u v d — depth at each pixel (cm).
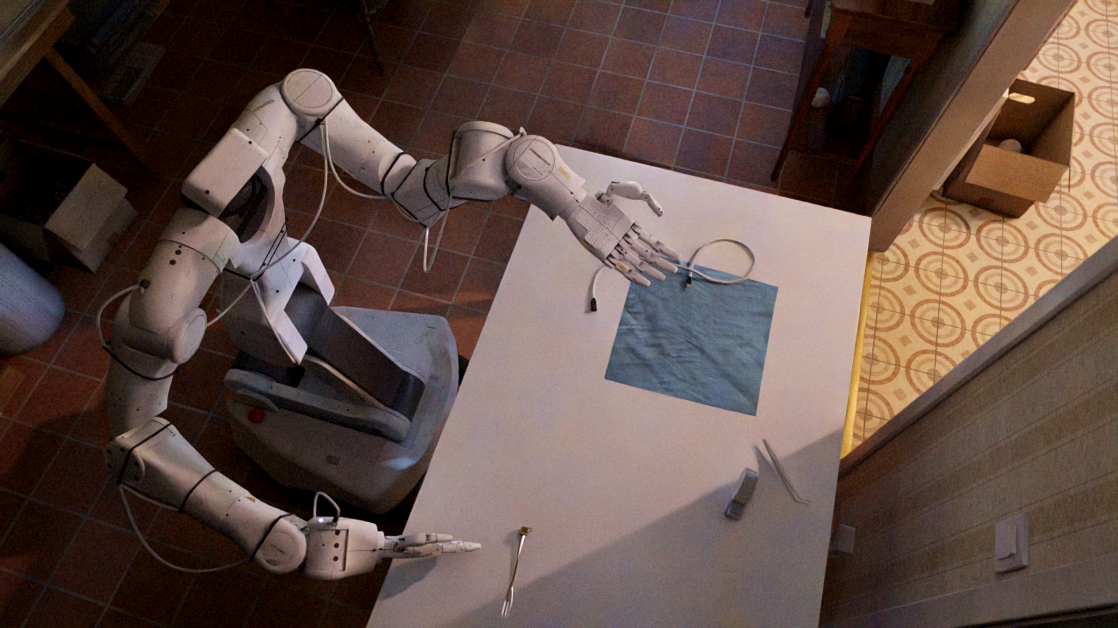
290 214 268.1
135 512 219.0
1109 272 104.3
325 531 121.9
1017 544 108.6
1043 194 243.9
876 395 233.7
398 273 256.2
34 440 229.6
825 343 159.1
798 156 278.1
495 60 302.6
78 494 221.7
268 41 308.9
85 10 266.0
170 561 212.4
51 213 257.9
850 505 190.7
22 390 237.4
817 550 139.3
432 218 131.2
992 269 254.5
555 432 150.5
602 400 153.6
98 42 272.1
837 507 201.0
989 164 244.7
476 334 245.0
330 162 127.4
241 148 111.7
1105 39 304.6
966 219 264.2
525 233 172.9
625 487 145.1
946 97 197.3
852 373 236.9
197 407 234.1
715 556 139.0
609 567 138.2
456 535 141.2
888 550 158.2
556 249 170.8
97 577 210.6
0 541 215.5
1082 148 278.5
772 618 133.9
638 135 283.5
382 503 188.1
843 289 165.2
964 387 142.4
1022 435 117.0
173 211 269.2
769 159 277.5
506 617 134.4
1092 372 103.2
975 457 130.5
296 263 146.5
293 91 126.2
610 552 139.5
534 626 133.7
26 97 287.9
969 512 127.4
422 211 130.0
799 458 147.5
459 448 149.1
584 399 153.7
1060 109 258.9
